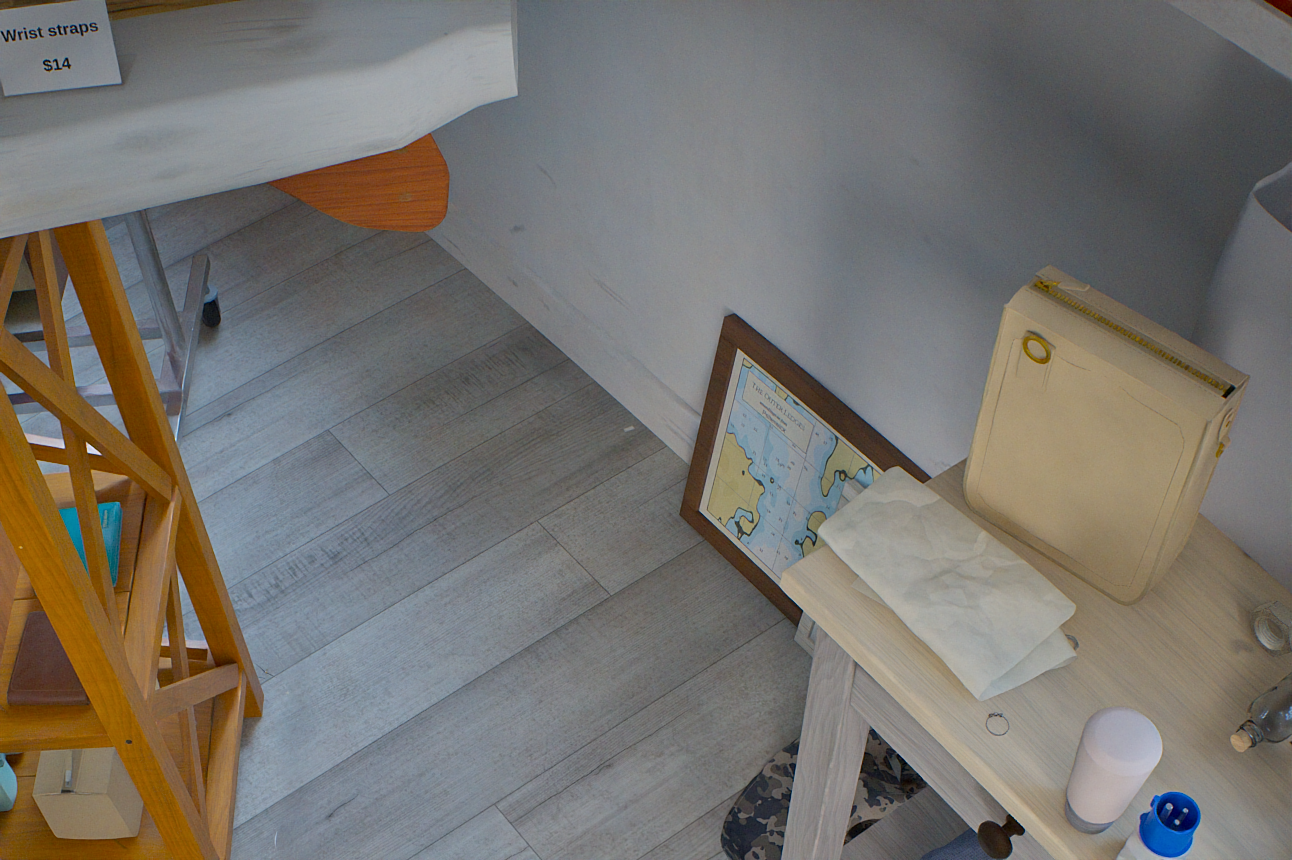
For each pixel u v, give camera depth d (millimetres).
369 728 2192
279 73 938
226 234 2724
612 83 1942
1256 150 1180
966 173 1505
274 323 2597
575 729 2168
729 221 1919
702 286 2068
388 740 2180
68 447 1476
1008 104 1394
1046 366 1115
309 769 2167
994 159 1458
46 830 2011
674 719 2164
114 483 1792
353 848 2104
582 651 2228
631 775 2127
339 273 2647
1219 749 1172
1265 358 1115
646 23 1797
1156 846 1067
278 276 2656
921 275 1668
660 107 1887
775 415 2054
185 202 2781
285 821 2131
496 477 2393
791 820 1615
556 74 2039
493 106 2238
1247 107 1160
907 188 1597
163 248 2720
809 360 1959
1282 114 1134
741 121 1768
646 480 2371
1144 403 1075
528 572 2301
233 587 2328
